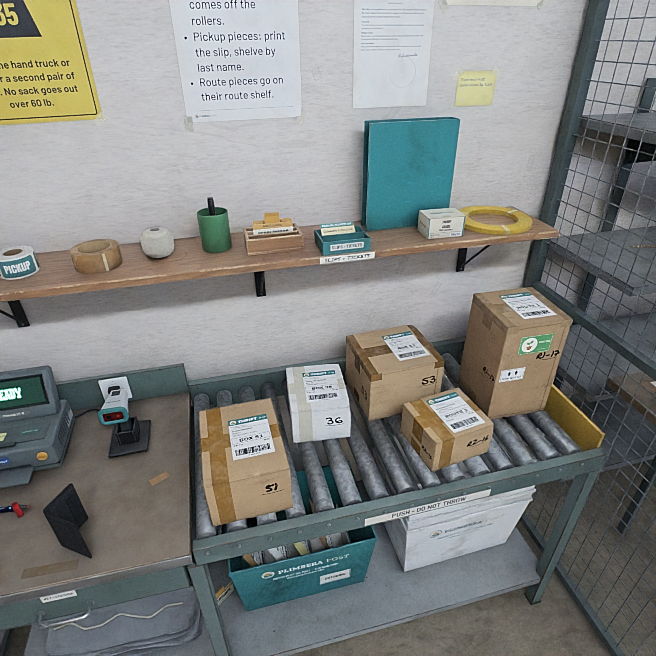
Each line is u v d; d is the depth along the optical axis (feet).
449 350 5.672
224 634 4.351
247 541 3.642
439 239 4.248
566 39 4.284
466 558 5.637
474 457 4.251
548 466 4.196
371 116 4.219
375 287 5.188
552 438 4.529
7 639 5.285
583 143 4.895
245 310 4.933
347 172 4.434
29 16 3.256
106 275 3.682
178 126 3.873
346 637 4.952
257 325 5.065
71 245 4.152
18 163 3.718
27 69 3.412
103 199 4.021
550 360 4.395
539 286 5.357
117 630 4.691
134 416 4.762
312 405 4.300
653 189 5.441
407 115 4.294
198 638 4.902
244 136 4.042
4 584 3.277
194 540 3.615
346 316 5.294
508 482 4.127
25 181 3.797
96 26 3.389
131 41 3.490
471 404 4.333
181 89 3.738
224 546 3.604
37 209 3.929
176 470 4.159
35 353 4.596
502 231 4.319
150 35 3.501
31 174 3.782
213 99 3.830
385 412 4.668
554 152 4.866
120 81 3.606
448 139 4.171
